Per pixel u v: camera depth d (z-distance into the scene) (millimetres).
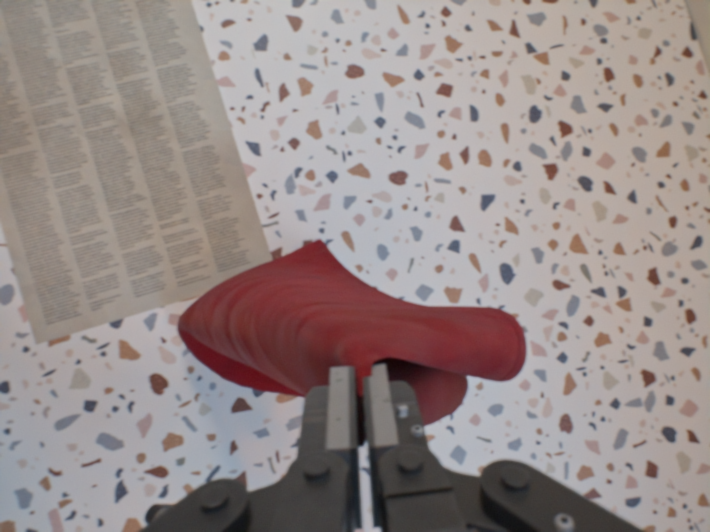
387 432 99
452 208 541
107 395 471
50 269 471
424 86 548
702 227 589
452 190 543
